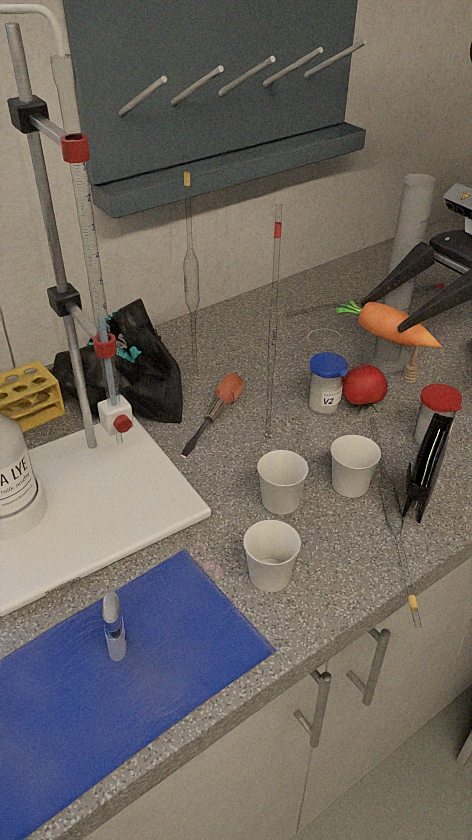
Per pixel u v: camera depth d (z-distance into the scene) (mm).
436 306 833
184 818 827
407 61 1213
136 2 868
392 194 1386
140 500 799
